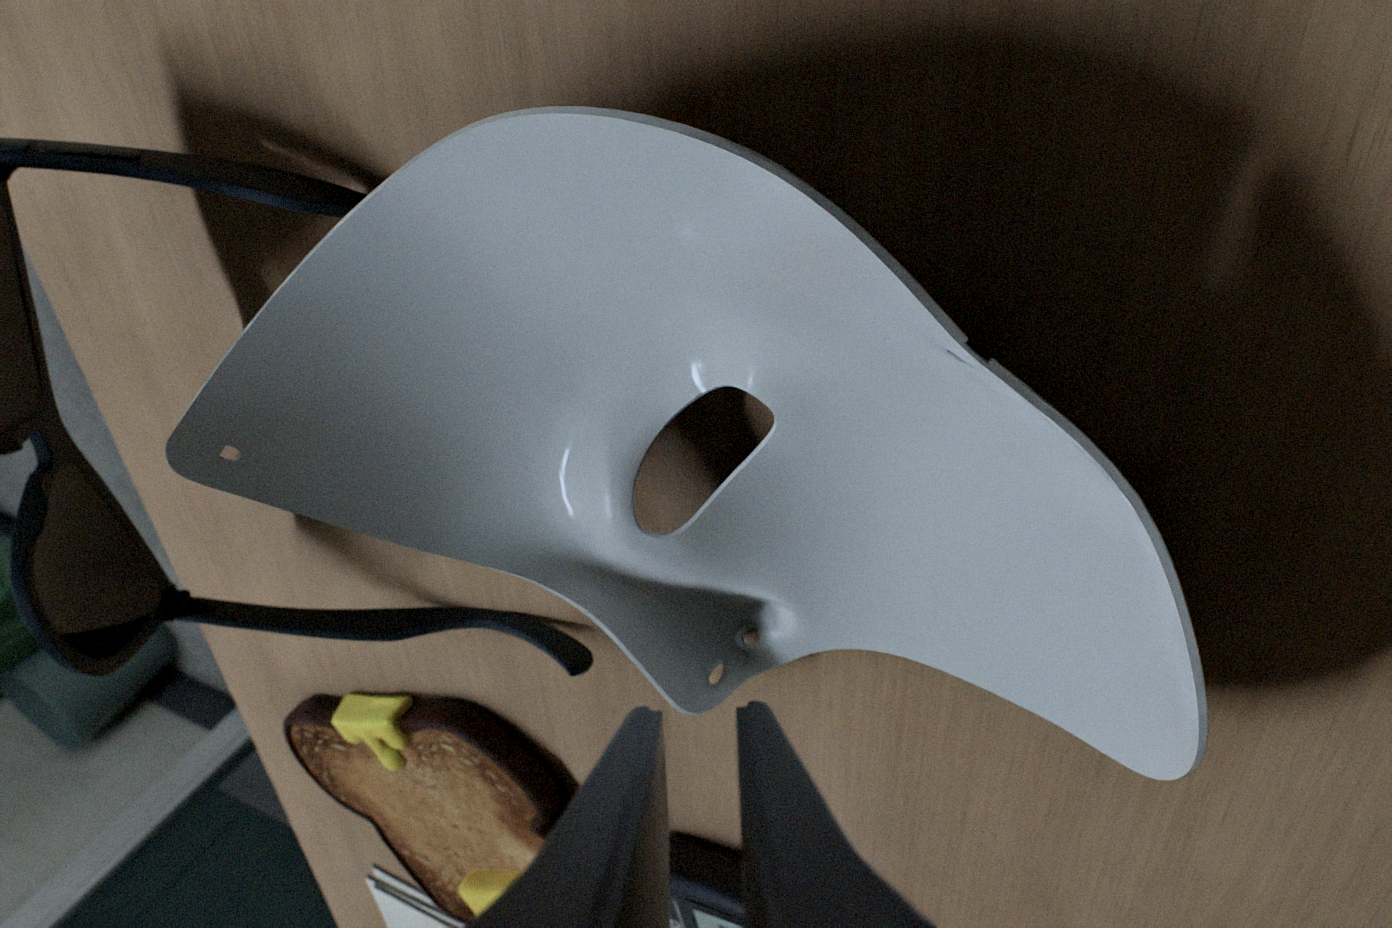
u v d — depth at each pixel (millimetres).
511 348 217
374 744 368
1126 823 242
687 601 258
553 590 234
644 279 194
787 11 173
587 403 222
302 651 386
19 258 255
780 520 226
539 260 200
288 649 390
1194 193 160
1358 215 152
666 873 96
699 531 224
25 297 260
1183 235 164
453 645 335
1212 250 164
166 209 278
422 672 354
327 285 203
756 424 226
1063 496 177
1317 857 222
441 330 214
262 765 2584
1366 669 192
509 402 225
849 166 183
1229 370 173
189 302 296
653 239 176
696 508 249
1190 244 165
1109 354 181
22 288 258
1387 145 146
